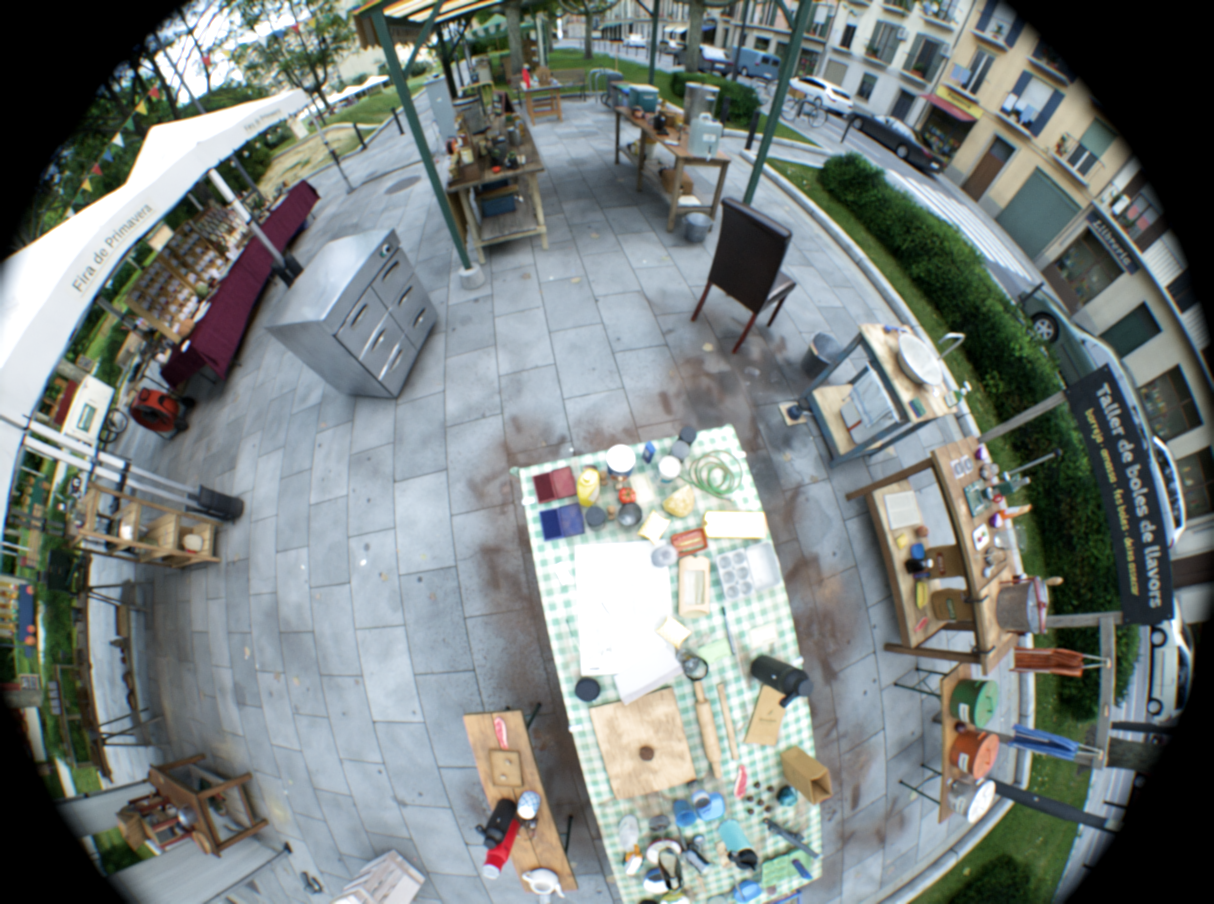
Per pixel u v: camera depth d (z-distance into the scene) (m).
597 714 0.857
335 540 1.767
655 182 2.515
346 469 1.919
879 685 1.400
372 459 1.934
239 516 1.806
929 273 2.146
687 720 0.854
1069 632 0.946
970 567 0.866
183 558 1.484
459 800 1.283
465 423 1.989
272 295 2.742
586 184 2.973
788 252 2.555
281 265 2.374
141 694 1.148
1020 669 0.662
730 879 0.619
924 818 0.958
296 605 1.627
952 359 2.057
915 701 1.323
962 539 0.912
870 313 2.318
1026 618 0.588
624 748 0.819
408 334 1.941
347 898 0.610
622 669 0.913
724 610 0.953
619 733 0.836
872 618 1.540
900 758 1.199
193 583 1.630
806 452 1.883
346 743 1.355
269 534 1.779
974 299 1.736
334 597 1.654
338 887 0.890
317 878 0.886
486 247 2.586
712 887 0.612
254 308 2.644
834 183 2.766
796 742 0.799
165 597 1.562
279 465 1.951
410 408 2.042
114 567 1.602
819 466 1.853
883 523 1.486
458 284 2.423
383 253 1.448
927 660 1.403
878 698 1.373
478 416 2.001
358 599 1.654
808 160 3.707
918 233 1.987
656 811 0.750
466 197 1.923
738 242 1.450
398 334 1.840
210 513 1.600
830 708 1.393
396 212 3.046
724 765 0.794
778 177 3.026
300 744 1.315
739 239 1.426
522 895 1.042
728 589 0.976
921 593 1.307
